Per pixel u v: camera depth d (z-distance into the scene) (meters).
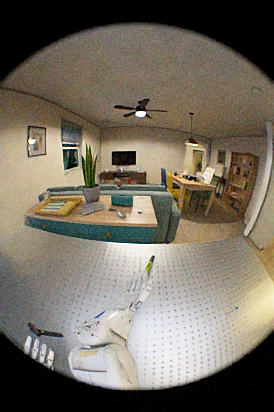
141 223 0.620
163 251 0.495
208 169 1.935
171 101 1.339
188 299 0.261
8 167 0.570
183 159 3.960
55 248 0.451
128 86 0.940
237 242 0.479
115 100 1.398
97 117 2.223
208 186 1.820
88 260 0.425
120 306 0.191
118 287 0.324
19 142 0.625
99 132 3.425
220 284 0.280
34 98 0.449
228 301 0.194
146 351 0.099
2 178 0.508
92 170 0.796
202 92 0.768
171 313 0.222
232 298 0.197
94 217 0.660
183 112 1.737
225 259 0.392
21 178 0.832
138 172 3.913
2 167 0.474
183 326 0.167
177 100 1.252
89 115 1.975
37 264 0.327
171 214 1.162
